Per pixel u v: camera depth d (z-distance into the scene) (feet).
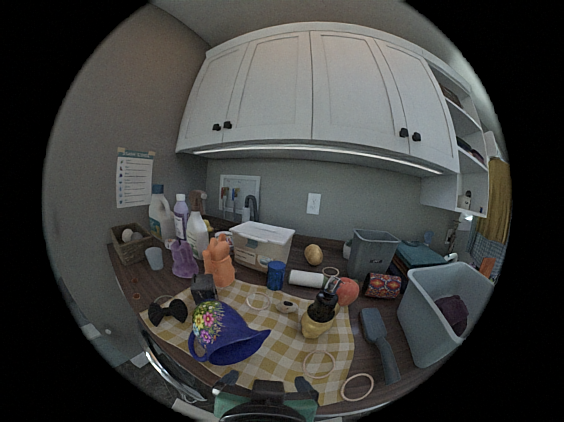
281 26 1.057
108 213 0.939
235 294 1.003
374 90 1.005
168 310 0.553
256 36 1.286
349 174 2.160
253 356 0.430
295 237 2.235
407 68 0.684
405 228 1.841
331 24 0.804
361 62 0.964
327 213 2.335
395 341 0.322
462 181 1.051
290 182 2.499
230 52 1.529
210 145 1.766
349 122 1.176
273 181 2.597
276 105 1.401
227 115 1.589
